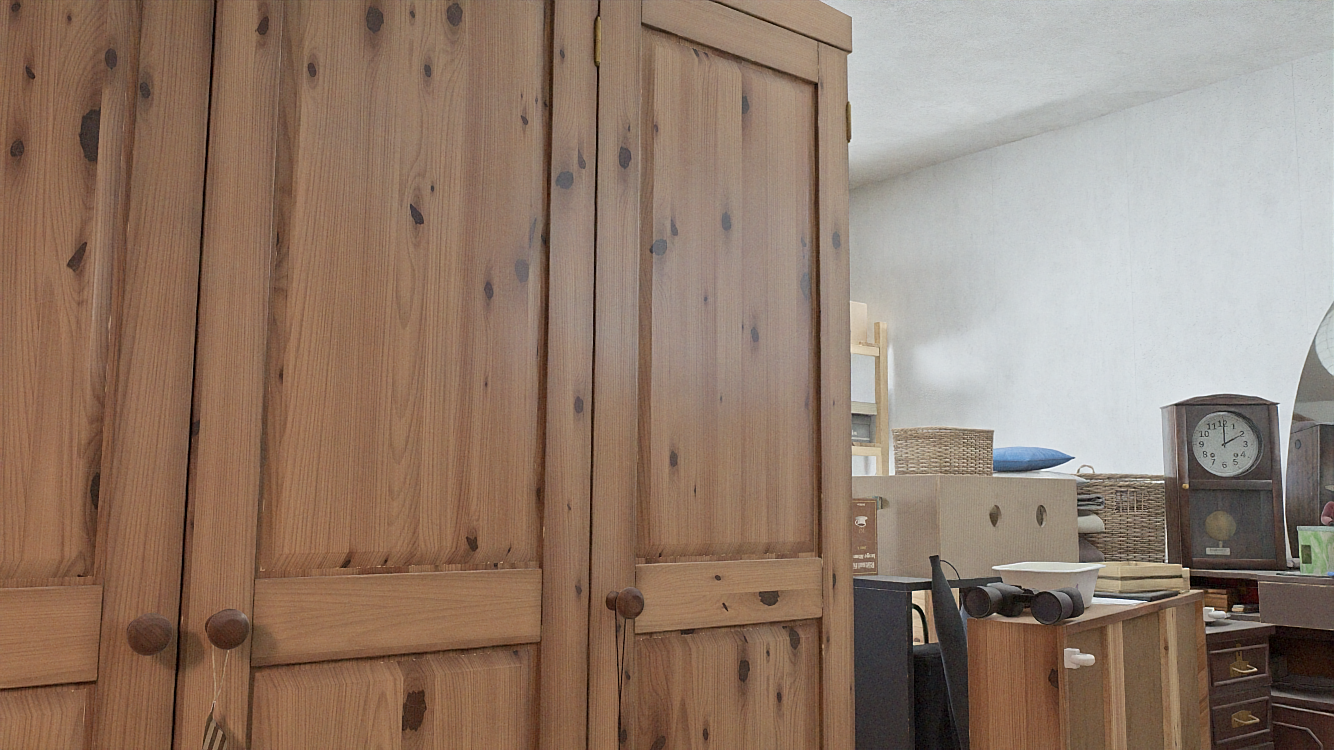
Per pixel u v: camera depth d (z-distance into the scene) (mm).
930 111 3709
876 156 4199
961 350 4126
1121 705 1881
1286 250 3231
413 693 1231
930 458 2565
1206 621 2552
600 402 1421
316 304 1199
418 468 1258
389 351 1247
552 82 1418
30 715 999
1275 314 3241
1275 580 2680
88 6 1080
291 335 1179
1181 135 3511
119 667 1046
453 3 1338
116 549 1053
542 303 1389
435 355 1283
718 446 1544
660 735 1439
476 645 1282
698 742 1477
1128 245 3626
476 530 1297
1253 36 3093
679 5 1566
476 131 1343
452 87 1327
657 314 1496
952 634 2317
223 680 1104
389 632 1217
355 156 1242
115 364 1074
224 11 1161
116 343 1076
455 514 1282
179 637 1085
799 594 1615
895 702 2339
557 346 1387
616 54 1486
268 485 1155
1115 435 3611
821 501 1662
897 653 2345
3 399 1007
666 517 1476
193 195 1125
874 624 2401
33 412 1021
